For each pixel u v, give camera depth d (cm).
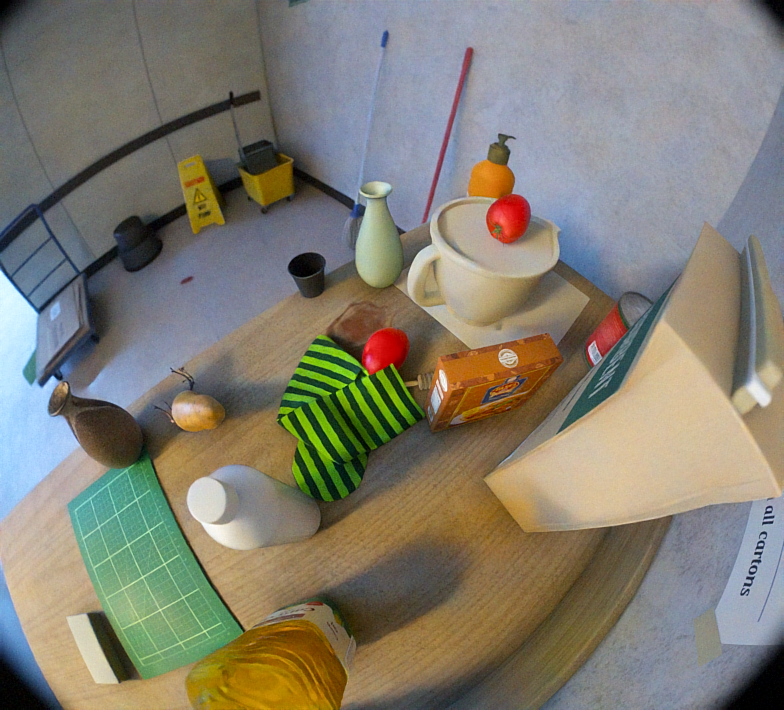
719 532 11.3
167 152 184.2
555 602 22.7
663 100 45.6
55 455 98.9
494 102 93.4
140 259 185.8
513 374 26.9
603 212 87.7
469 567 26.6
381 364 37.0
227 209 233.6
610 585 18.2
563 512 20.7
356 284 51.1
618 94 56.4
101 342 148.6
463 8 69.4
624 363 14.8
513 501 28.8
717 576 8.1
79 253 170.4
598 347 38.9
